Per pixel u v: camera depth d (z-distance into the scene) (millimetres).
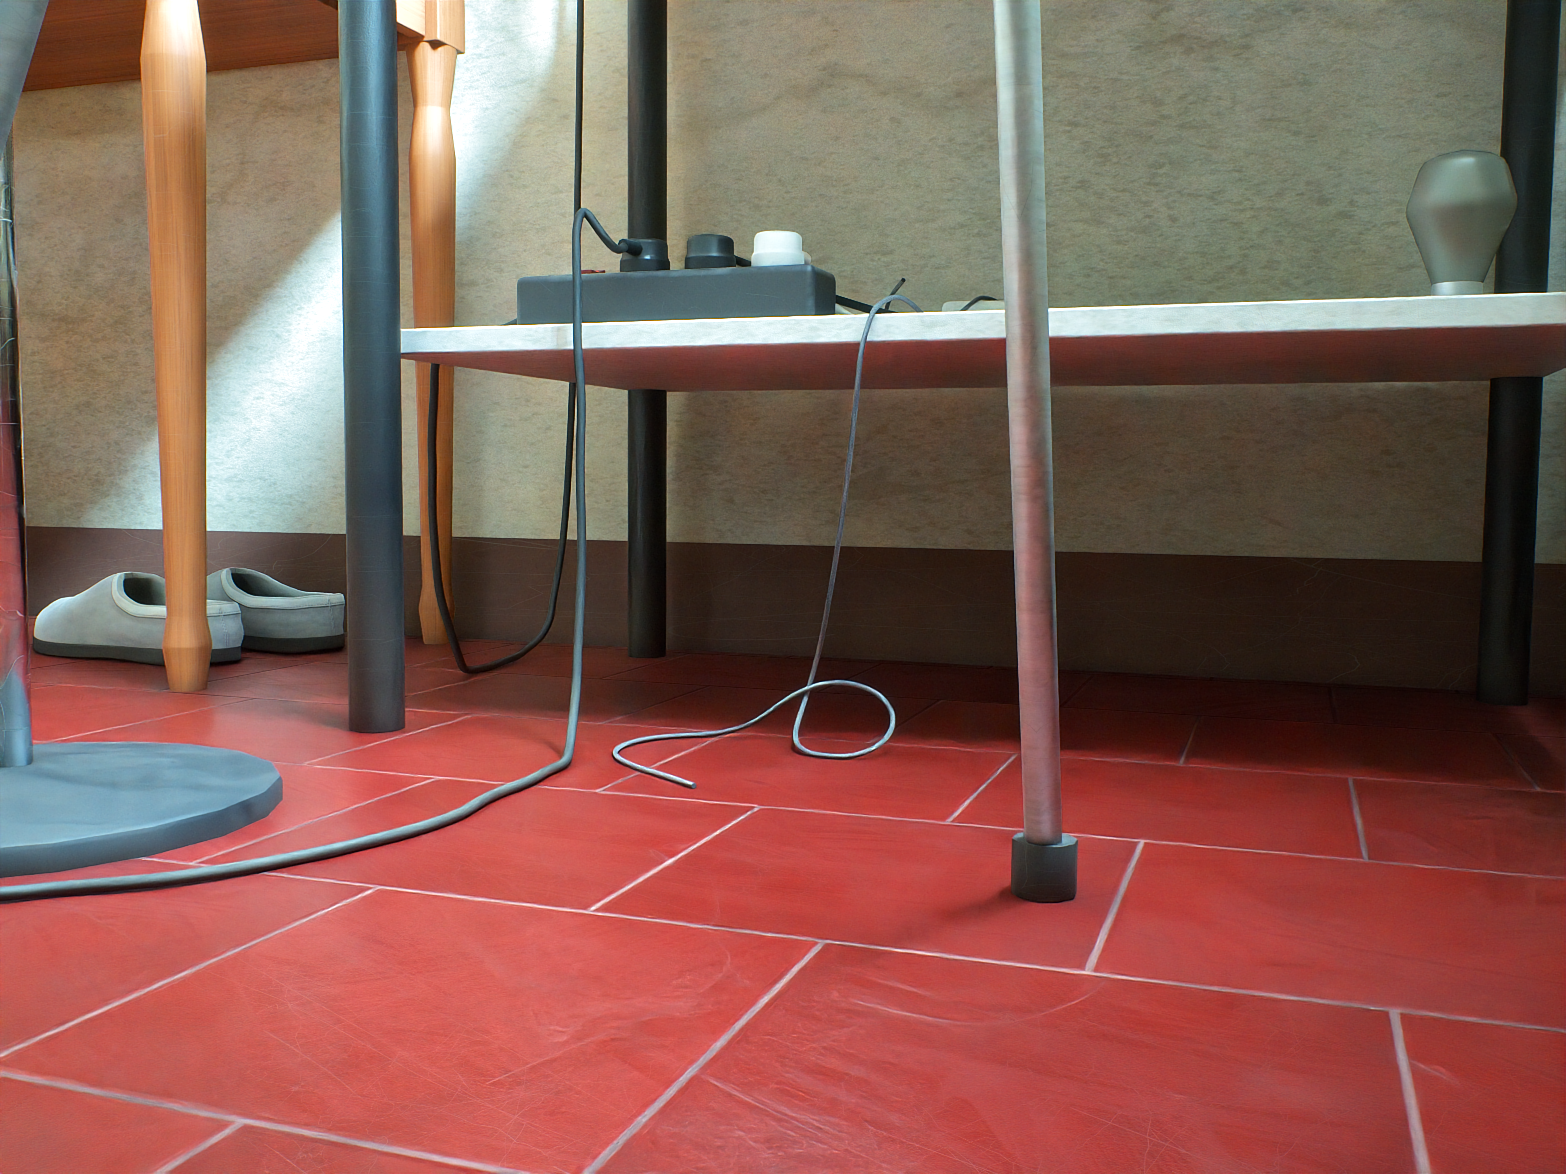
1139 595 1300
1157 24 1262
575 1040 444
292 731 974
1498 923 570
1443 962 523
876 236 1360
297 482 1601
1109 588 1308
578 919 566
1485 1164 368
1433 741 972
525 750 914
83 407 1697
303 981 494
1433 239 805
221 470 1635
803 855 664
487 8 1481
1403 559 1224
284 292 1590
